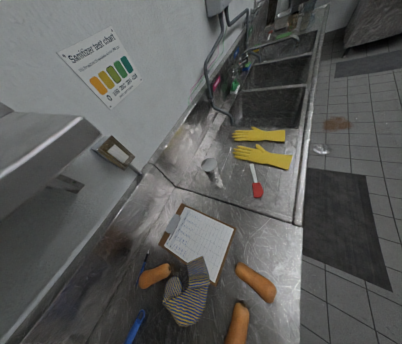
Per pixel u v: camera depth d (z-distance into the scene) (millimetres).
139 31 502
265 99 1165
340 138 1634
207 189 750
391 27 2087
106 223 506
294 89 1028
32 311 411
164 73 631
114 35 436
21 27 308
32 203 361
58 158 169
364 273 1016
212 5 776
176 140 727
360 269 1027
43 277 416
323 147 1628
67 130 170
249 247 533
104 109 450
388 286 972
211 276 515
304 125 794
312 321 970
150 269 565
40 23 325
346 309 963
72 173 413
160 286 550
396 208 1171
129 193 558
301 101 1001
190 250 585
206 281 477
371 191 1272
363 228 1138
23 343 384
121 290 586
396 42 2251
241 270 465
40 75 333
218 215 638
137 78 522
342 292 1002
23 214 354
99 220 511
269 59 1694
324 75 2345
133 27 483
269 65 1356
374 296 966
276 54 1635
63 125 170
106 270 527
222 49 1071
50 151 162
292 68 1308
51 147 162
